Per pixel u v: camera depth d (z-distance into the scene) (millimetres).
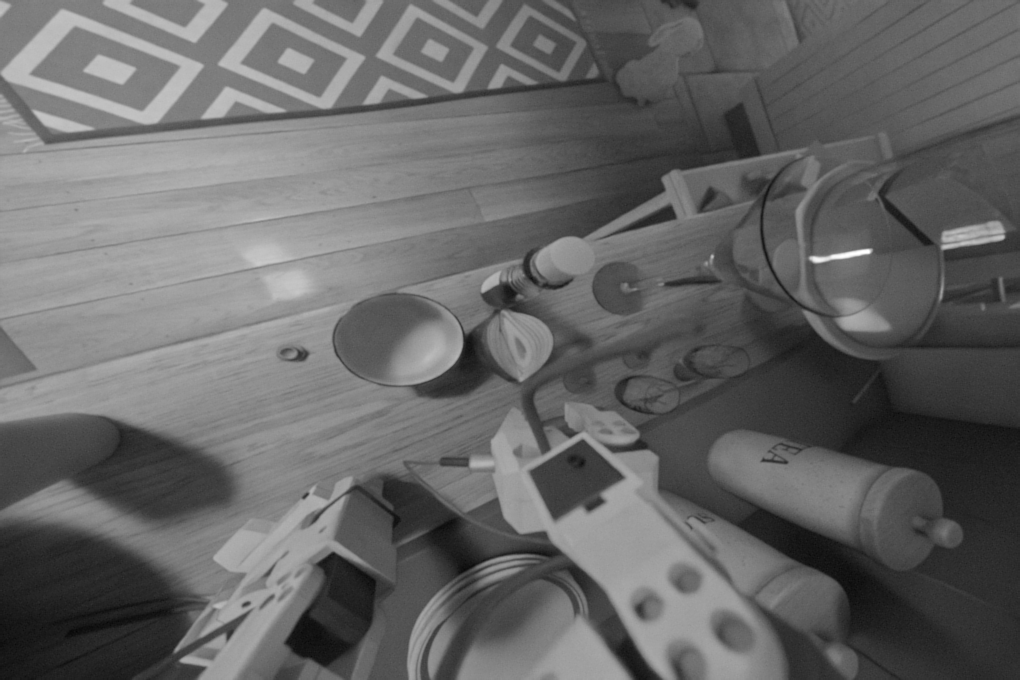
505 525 265
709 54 1581
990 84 970
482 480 282
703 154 1570
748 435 330
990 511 292
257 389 227
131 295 863
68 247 823
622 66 1405
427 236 1124
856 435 434
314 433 239
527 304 297
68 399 195
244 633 109
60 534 194
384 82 1072
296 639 116
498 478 128
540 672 55
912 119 1119
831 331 294
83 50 829
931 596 245
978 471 333
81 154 831
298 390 235
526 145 1251
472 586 224
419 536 262
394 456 258
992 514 289
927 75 1052
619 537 69
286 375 233
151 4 874
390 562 164
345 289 1036
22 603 188
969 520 289
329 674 109
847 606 205
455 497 274
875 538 217
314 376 239
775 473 278
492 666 238
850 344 304
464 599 223
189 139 908
